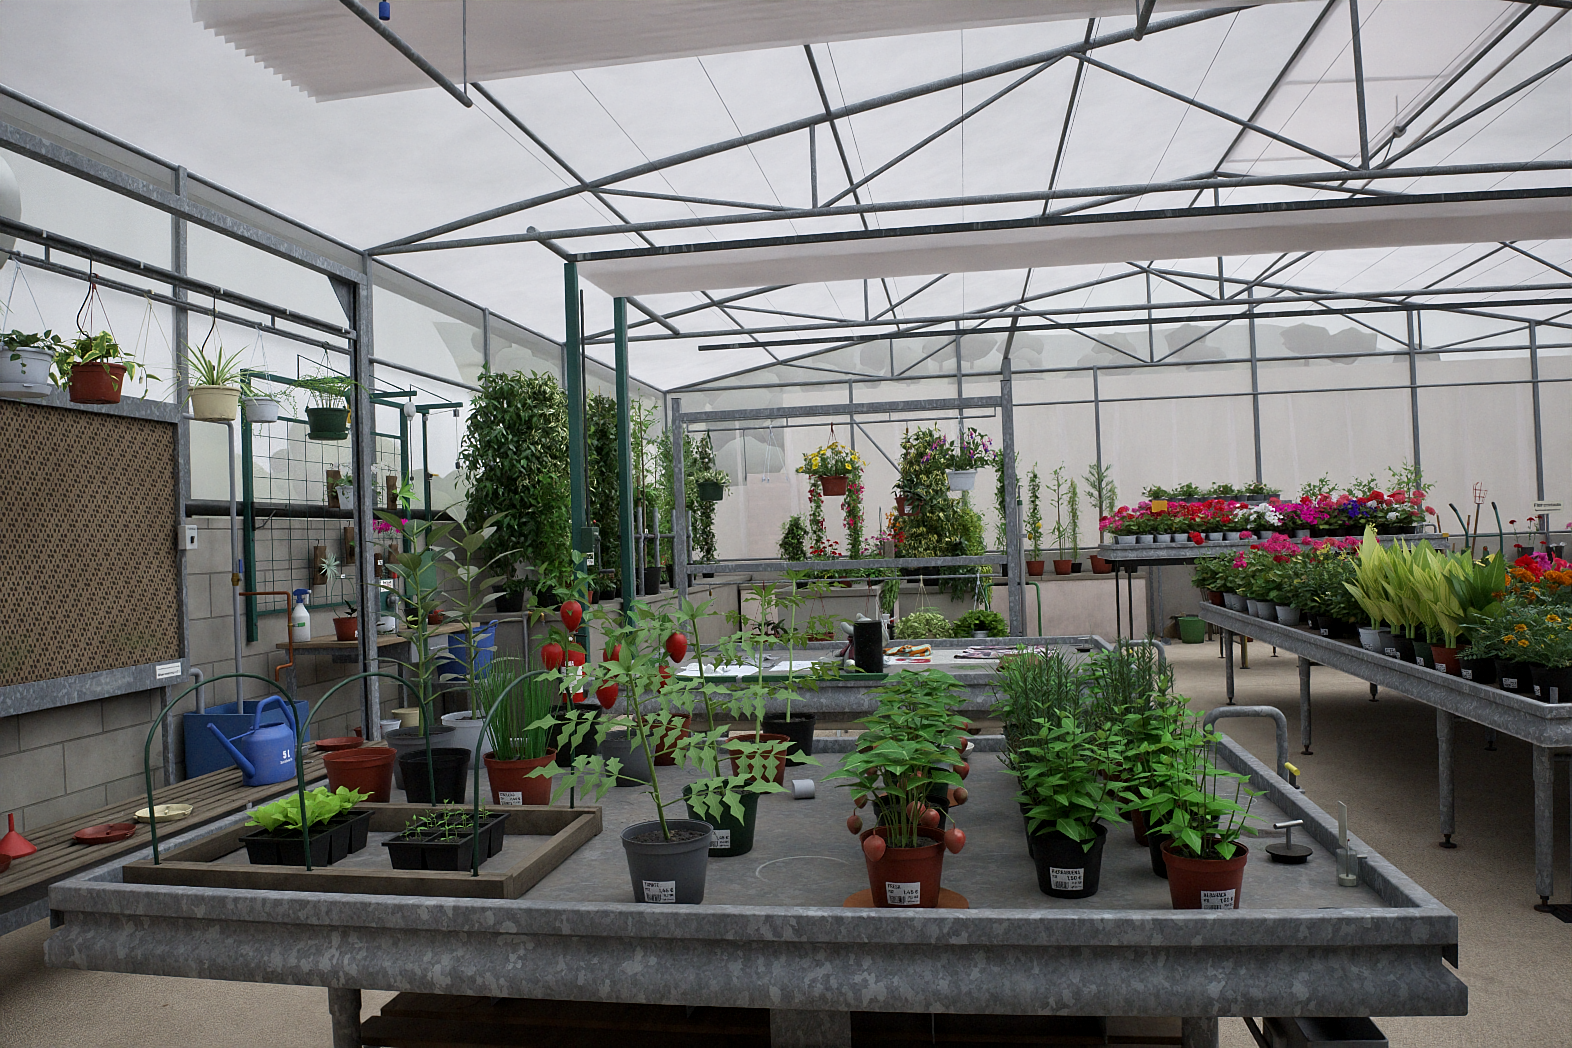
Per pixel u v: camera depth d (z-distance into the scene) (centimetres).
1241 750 220.8
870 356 1251.1
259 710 385.7
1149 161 814.9
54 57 375.8
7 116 384.9
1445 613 386.9
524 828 188.8
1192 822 139.4
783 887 156.0
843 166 684.2
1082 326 882.0
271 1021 275.9
